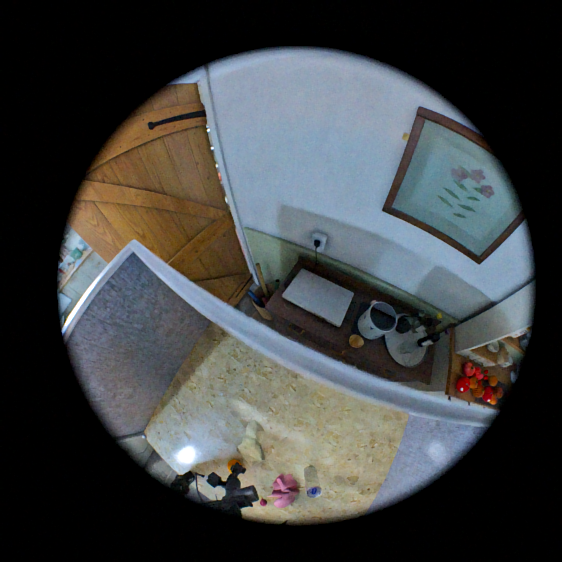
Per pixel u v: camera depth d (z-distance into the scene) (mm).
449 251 507
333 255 957
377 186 509
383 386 133
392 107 251
